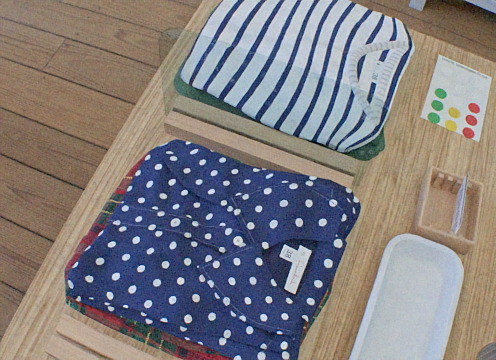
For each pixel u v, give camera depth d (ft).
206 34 2.501
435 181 2.314
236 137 2.330
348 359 1.992
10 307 4.451
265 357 1.864
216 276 1.924
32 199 4.949
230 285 1.913
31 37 5.880
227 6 2.560
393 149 2.447
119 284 1.941
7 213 4.864
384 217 2.283
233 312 1.882
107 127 5.367
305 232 2.042
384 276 2.090
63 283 2.063
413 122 2.526
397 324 2.055
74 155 5.196
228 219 2.044
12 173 5.062
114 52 5.825
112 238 1.986
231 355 1.862
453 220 2.253
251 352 1.869
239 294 1.908
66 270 2.043
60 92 5.538
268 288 1.926
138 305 1.888
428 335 2.038
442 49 2.768
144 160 2.188
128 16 6.090
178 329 1.890
